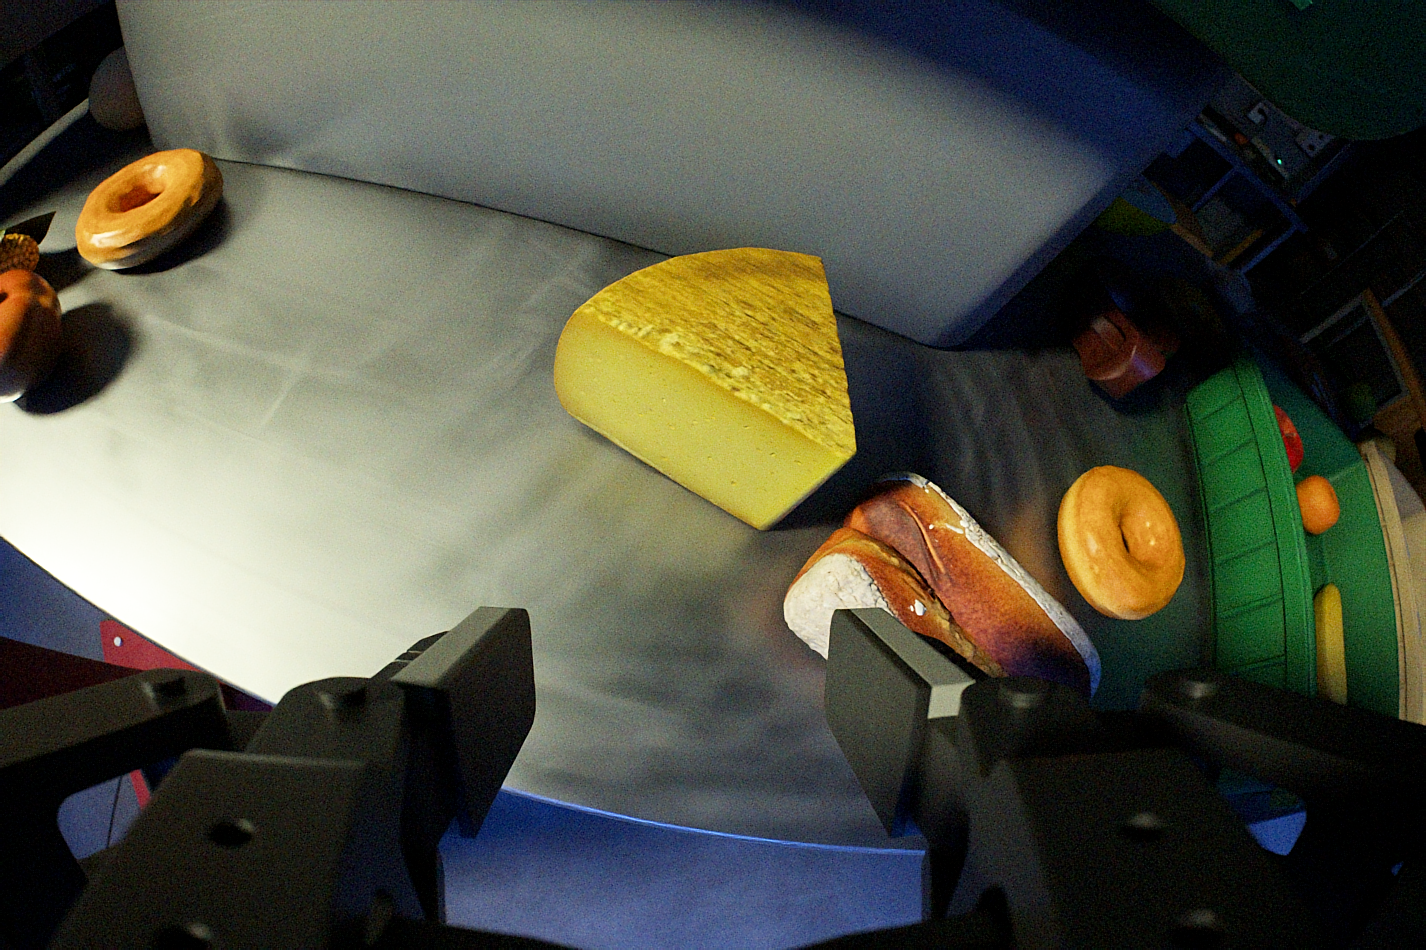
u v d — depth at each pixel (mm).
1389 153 2320
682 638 236
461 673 60
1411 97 53
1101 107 177
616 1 188
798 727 229
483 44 213
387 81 234
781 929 850
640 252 326
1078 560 279
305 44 209
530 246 310
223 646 185
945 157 227
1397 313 2292
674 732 218
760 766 218
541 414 266
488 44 213
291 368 244
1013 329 384
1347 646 321
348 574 213
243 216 275
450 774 55
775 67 207
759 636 244
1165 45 138
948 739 51
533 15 197
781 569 260
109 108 245
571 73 225
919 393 329
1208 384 380
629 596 239
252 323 248
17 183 237
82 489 188
